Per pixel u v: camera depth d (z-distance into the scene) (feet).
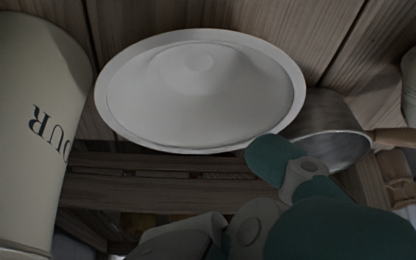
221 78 0.688
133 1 0.507
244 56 0.578
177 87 0.701
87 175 1.097
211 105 0.721
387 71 0.683
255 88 0.634
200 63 0.662
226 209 1.086
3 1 0.463
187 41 0.442
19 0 0.467
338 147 0.843
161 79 0.666
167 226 0.199
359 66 0.672
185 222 0.194
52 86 0.490
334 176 1.232
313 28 0.572
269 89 0.593
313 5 0.517
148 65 0.581
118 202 1.048
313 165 0.325
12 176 0.365
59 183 0.499
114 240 2.641
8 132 0.380
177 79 0.685
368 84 0.735
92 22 0.543
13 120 0.394
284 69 0.475
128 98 0.590
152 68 0.616
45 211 0.425
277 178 0.338
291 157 0.336
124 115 0.612
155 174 1.142
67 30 0.554
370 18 0.533
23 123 0.410
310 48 0.625
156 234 0.192
